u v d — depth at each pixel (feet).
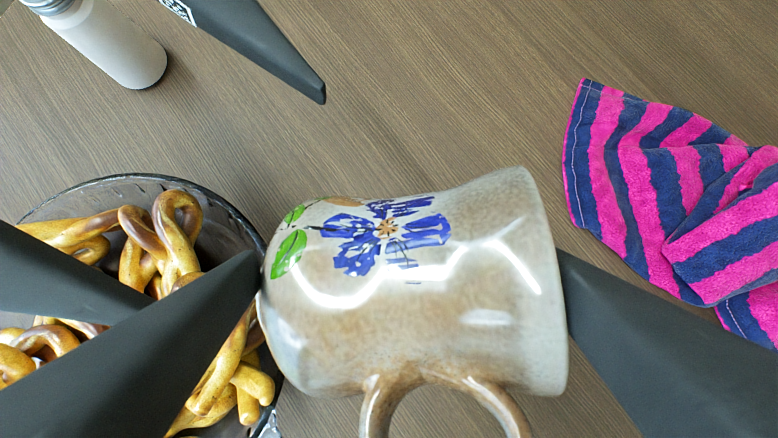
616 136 1.017
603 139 1.003
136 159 1.097
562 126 1.069
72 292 0.321
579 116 1.047
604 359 0.230
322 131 1.092
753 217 0.809
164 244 0.851
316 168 1.073
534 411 0.945
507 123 1.077
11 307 0.311
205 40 1.155
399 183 1.057
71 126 1.122
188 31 1.163
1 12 0.383
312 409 0.964
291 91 1.117
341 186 1.062
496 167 1.056
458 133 1.077
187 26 1.166
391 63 1.121
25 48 1.172
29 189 1.092
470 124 1.080
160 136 1.106
